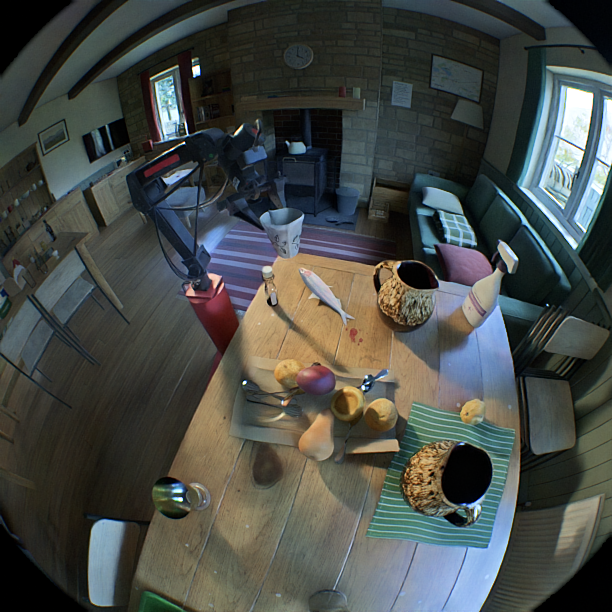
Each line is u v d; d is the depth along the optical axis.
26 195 1.265
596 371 0.479
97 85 1.550
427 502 0.259
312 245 2.161
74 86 1.057
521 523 0.445
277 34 1.298
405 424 0.468
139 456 0.943
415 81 1.639
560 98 0.519
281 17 1.120
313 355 0.597
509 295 1.137
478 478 0.257
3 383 0.899
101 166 2.549
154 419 1.114
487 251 1.451
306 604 0.183
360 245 2.162
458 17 0.702
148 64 1.725
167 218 0.557
